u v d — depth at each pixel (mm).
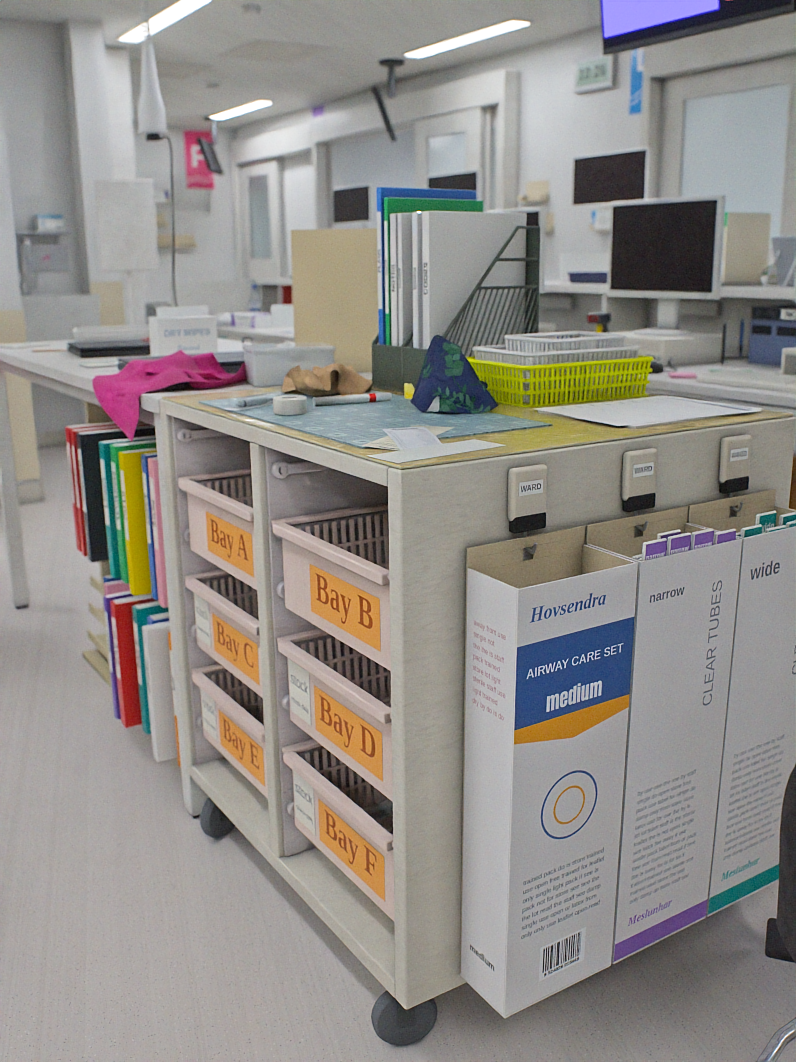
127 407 2056
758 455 1575
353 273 2257
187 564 1972
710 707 1468
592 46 6530
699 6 3673
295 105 9585
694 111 5902
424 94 7886
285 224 10482
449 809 1385
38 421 6607
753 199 5657
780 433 1593
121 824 2149
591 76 6525
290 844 1748
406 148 10727
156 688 2234
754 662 1501
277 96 9047
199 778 2043
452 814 1390
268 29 6430
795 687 1574
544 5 5899
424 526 1259
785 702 1569
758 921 1803
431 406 1631
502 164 7234
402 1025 1504
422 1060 1498
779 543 1468
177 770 2379
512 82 7123
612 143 6518
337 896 1640
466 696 1342
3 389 3326
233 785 1996
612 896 1447
